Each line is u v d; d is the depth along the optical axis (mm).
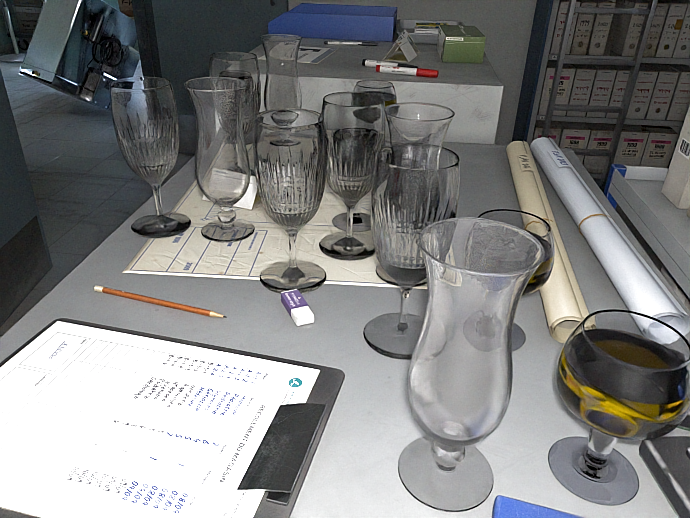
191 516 426
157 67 3643
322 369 576
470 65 1373
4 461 467
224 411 520
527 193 912
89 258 766
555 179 984
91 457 472
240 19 3382
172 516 426
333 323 651
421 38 1617
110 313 657
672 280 1052
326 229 859
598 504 452
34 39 4515
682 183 1047
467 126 1236
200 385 549
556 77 3064
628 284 679
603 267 750
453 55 1392
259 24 3383
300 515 435
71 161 3653
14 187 2197
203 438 492
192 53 3508
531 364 597
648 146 3316
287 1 3326
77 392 537
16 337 615
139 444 485
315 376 564
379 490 456
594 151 3233
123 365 571
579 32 3074
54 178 3398
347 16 1638
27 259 2292
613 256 734
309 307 678
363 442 499
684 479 449
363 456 485
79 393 536
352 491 455
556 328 638
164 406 523
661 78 3138
